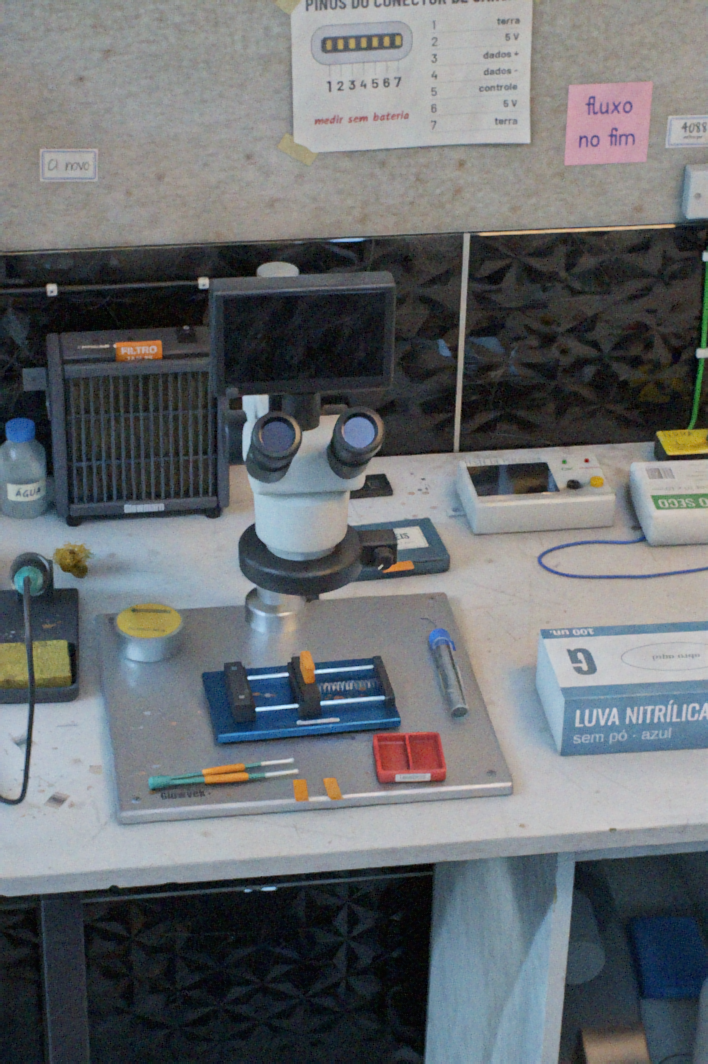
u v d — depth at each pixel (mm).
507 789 1849
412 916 2609
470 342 2265
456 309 2244
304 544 1799
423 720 1917
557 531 2197
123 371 2109
